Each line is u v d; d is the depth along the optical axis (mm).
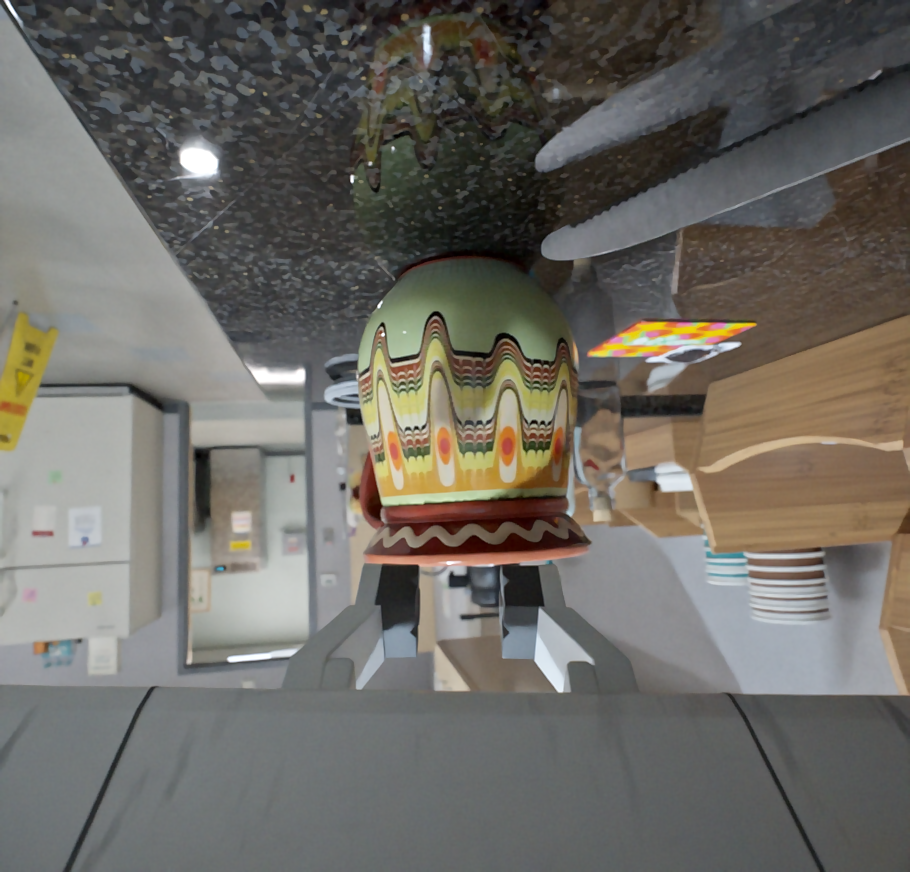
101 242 2202
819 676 842
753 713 112
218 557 8005
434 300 205
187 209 178
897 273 262
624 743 106
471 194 178
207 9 109
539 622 149
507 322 202
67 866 89
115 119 137
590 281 252
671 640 1226
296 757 104
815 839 93
